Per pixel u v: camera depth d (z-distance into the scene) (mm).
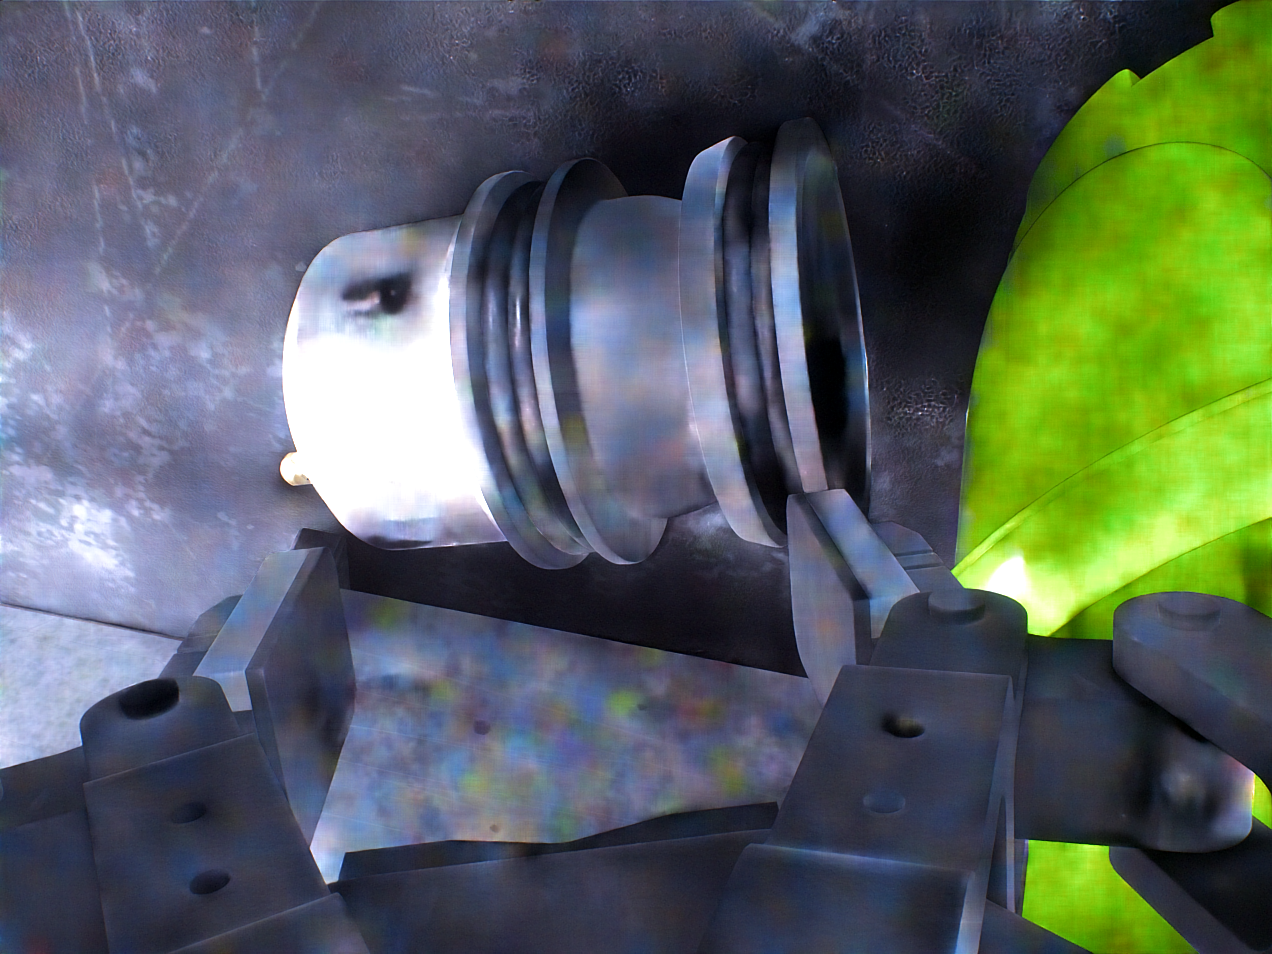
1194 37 256
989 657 103
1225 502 139
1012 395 211
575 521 260
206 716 107
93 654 459
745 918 63
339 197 317
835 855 68
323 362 262
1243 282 173
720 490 244
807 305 255
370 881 84
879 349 325
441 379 253
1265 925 98
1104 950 240
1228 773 104
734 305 230
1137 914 248
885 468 354
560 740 343
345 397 261
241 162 314
